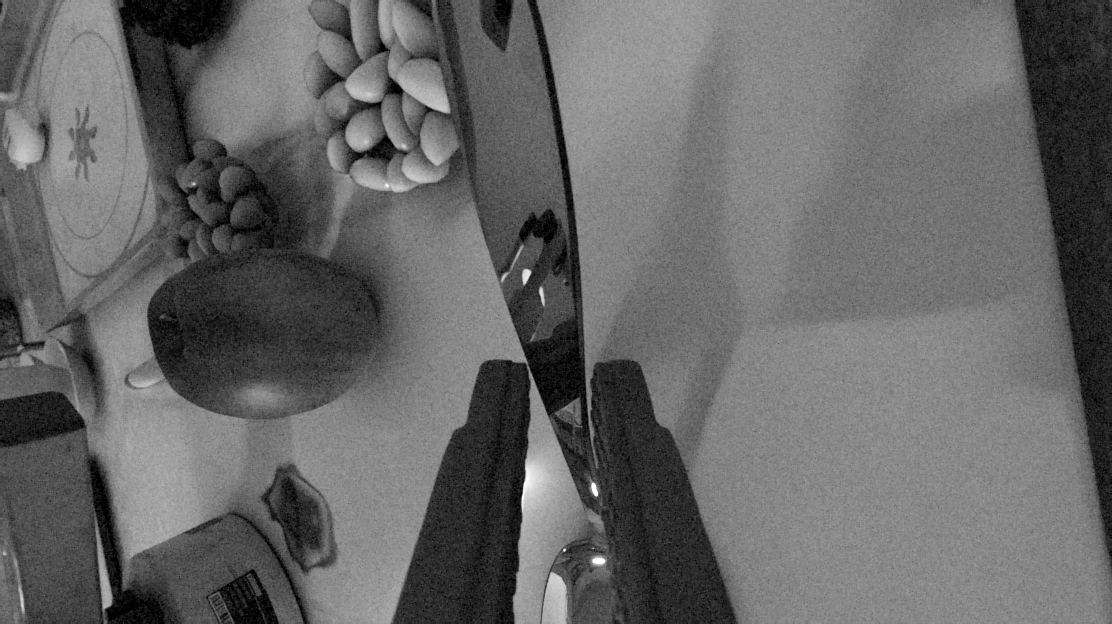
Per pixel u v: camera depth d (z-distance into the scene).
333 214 0.183
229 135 0.220
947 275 0.084
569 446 0.090
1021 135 0.076
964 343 0.084
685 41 0.103
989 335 0.082
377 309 0.175
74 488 0.183
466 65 0.062
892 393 0.090
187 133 0.245
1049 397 0.078
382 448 0.185
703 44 0.101
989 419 0.083
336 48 0.127
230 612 0.217
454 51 0.062
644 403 0.077
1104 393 0.107
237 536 0.249
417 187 0.155
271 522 0.249
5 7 0.331
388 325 0.173
